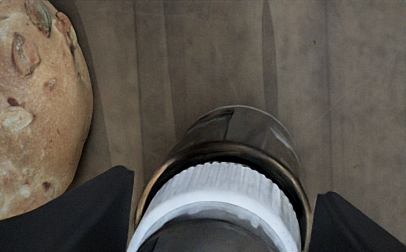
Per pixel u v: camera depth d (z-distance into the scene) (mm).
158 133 190
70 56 171
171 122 189
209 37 186
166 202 103
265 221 101
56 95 166
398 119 185
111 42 188
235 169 117
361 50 183
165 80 188
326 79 185
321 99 185
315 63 185
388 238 81
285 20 184
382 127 185
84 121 175
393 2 181
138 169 191
